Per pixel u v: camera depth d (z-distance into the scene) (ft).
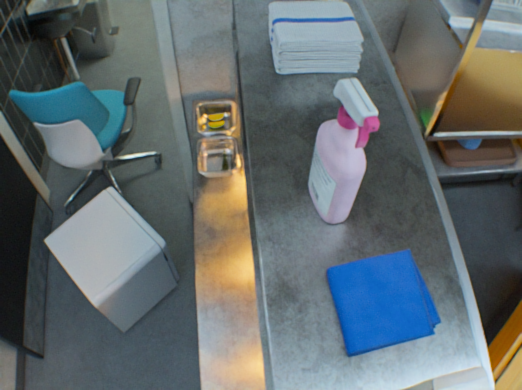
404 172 2.635
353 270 2.235
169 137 9.453
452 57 4.065
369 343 2.025
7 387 5.847
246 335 4.324
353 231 2.412
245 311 4.464
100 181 8.810
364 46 3.287
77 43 10.388
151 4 4.731
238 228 4.986
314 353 2.044
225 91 6.147
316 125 2.819
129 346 7.007
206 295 4.549
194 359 6.940
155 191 8.703
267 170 2.621
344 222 2.441
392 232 2.410
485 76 4.100
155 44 11.212
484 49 3.768
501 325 6.081
